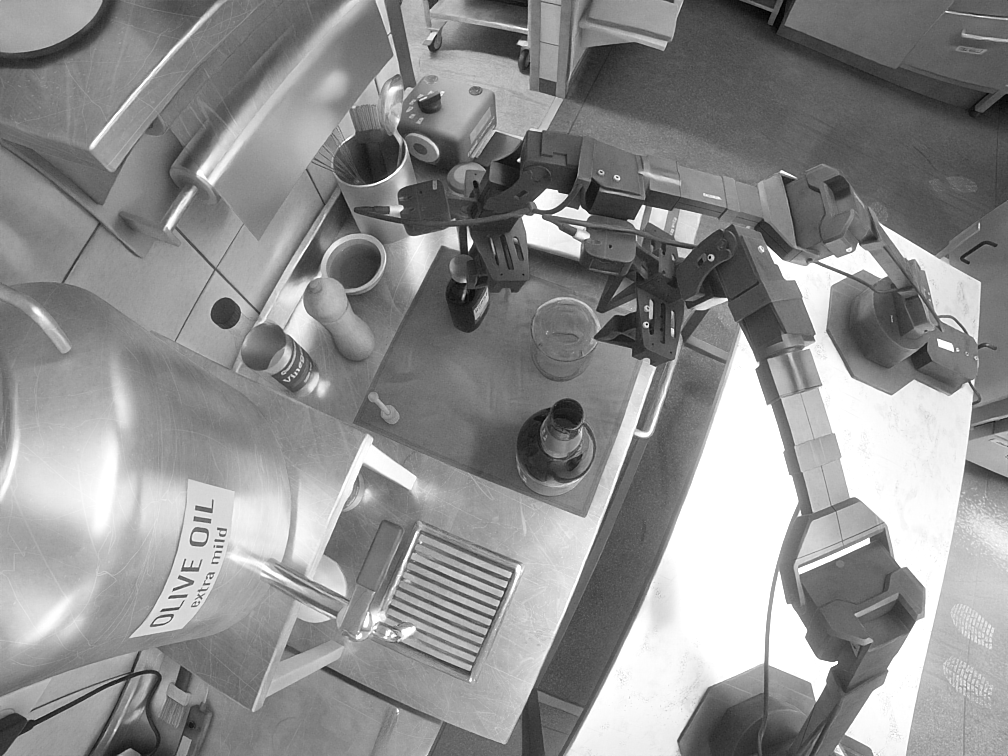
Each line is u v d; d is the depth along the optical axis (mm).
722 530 678
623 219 501
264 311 727
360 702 668
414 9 2289
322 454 458
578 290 790
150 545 244
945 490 676
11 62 215
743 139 1985
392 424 736
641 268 495
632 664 630
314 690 672
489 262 553
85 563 208
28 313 205
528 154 470
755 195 512
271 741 645
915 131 2041
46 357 225
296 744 645
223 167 426
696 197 496
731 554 668
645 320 516
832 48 2145
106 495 219
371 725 657
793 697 593
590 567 1394
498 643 648
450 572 657
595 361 757
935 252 1828
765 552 666
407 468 719
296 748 643
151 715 651
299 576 393
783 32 2203
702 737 585
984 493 1523
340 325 660
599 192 468
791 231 500
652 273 499
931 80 2047
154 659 653
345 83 533
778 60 2164
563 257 787
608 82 2082
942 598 1423
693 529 680
